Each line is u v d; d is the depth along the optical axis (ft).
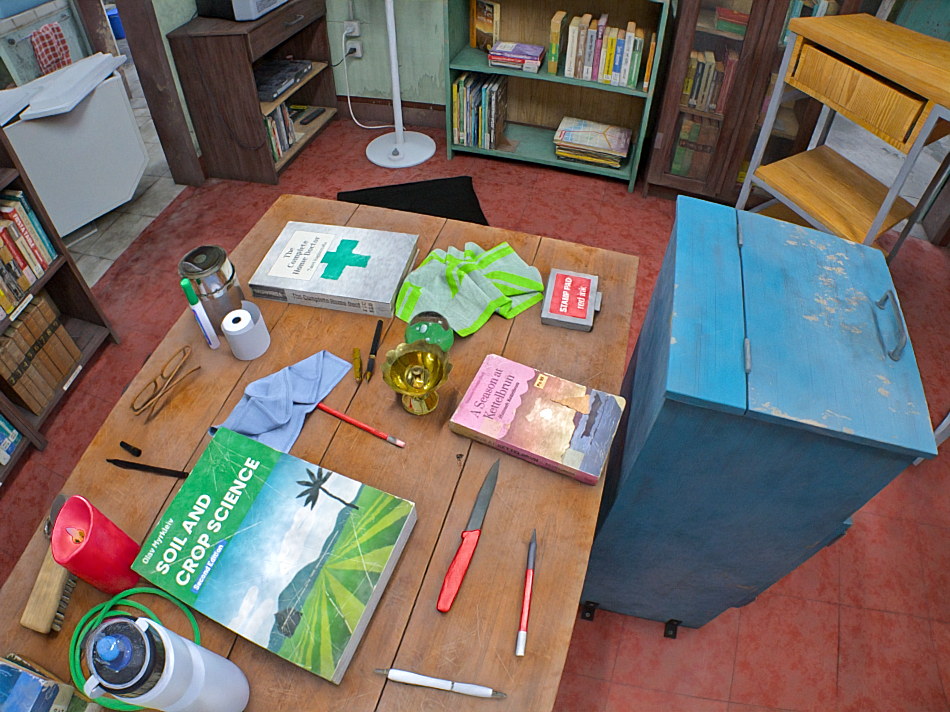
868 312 2.224
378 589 1.891
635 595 3.714
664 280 2.825
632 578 3.479
